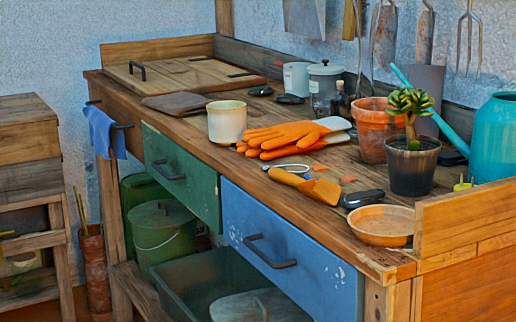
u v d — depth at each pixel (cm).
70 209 252.4
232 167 122.8
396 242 91.0
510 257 97.3
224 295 203.2
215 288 207.0
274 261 112.3
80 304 249.2
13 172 202.7
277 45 203.6
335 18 174.3
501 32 127.7
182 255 209.4
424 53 136.0
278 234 109.2
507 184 92.1
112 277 226.9
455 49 139.0
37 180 206.8
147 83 180.6
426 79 132.7
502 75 129.2
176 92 172.0
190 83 179.5
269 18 204.9
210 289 206.4
